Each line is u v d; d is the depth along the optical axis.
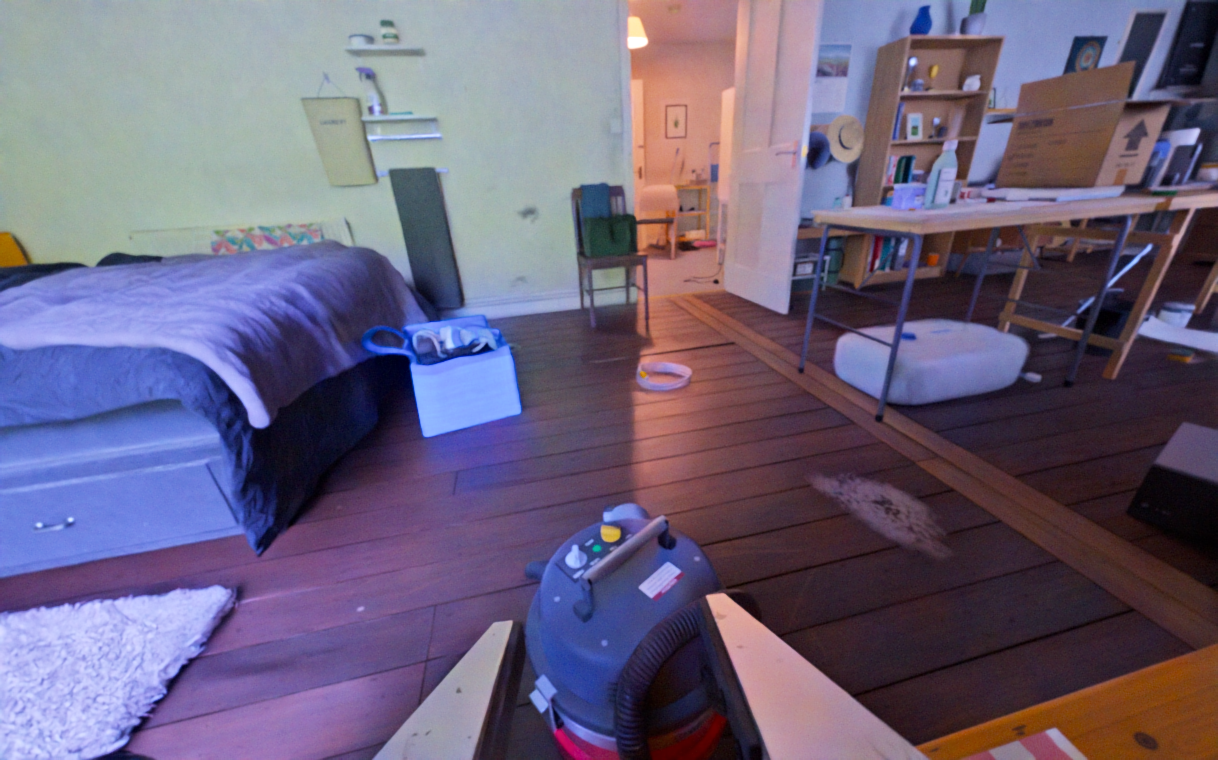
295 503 1.193
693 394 1.992
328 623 1.021
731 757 0.742
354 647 0.963
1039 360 2.116
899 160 3.326
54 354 0.933
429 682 0.885
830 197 3.580
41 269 1.860
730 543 1.174
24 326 0.968
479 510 1.351
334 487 1.501
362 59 2.590
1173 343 2.147
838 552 1.126
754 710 0.066
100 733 0.783
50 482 1.048
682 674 0.600
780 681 0.070
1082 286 3.250
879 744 0.059
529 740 0.782
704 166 5.998
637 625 0.623
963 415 1.697
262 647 0.976
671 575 0.697
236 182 2.691
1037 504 1.242
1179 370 1.941
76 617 1.011
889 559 1.097
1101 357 2.107
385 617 1.028
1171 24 3.633
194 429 1.075
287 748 0.791
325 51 2.540
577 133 2.992
